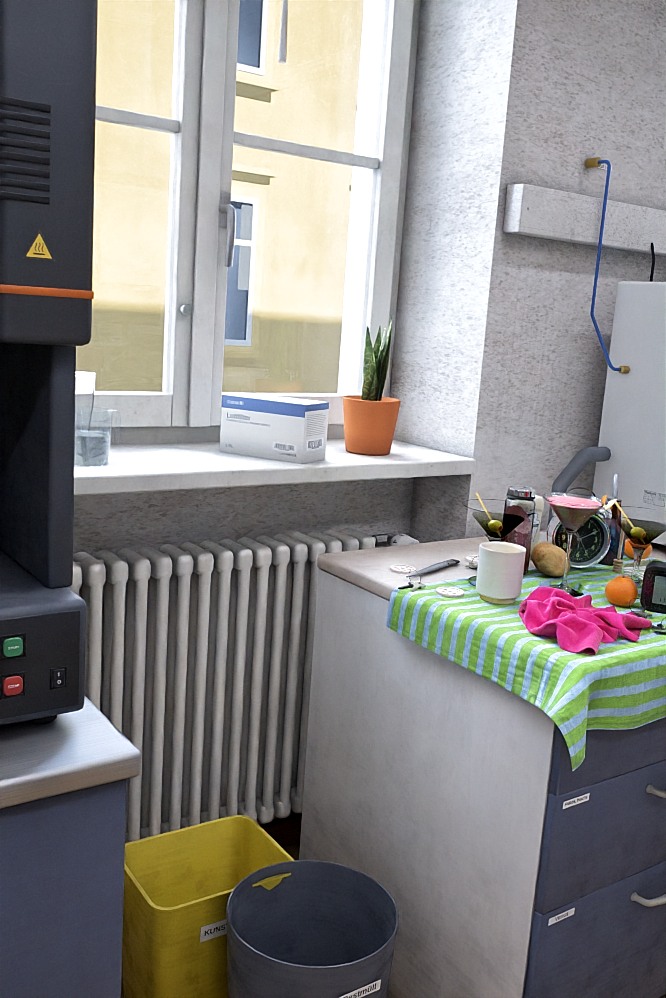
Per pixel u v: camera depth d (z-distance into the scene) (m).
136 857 1.734
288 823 2.295
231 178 2.005
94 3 0.939
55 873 1.030
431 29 2.193
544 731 1.446
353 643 1.845
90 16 0.938
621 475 2.218
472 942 1.607
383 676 1.772
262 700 2.075
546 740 1.443
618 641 1.509
